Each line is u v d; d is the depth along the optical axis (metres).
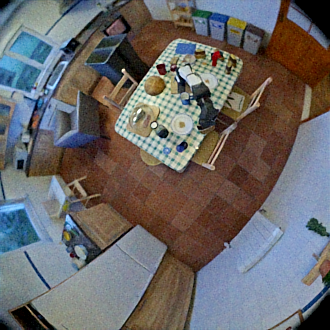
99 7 1.166
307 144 0.811
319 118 0.587
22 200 1.542
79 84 1.932
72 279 0.684
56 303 0.400
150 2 1.259
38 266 0.877
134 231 1.739
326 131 0.463
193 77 0.528
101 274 0.892
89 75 1.967
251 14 0.602
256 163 1.385
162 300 0.918
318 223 0.321
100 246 1.265
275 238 0.705
